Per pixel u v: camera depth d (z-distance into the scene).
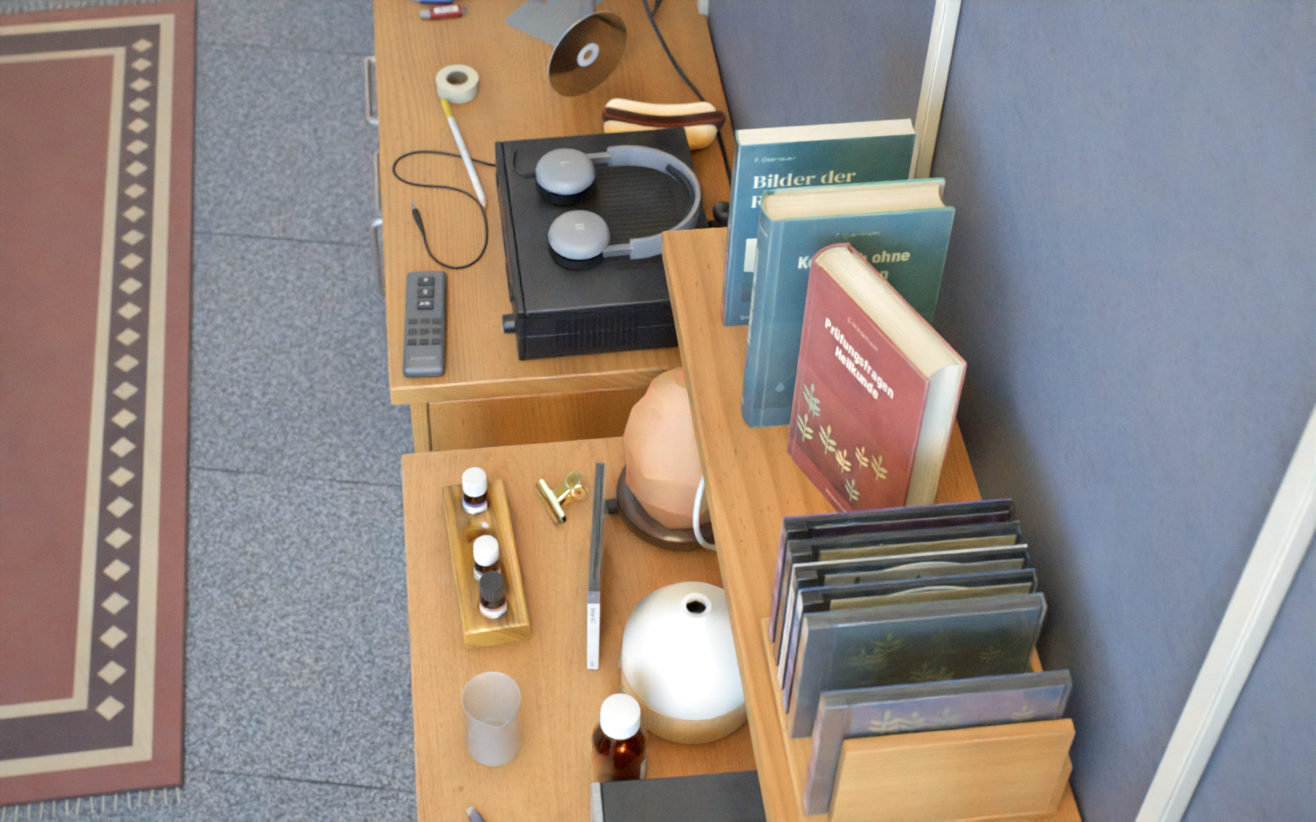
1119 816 1.105
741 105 2.263
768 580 1.282
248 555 2.795
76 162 3.372
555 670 1.740
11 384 3.012
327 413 2.985
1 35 3.616
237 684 2.644
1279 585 0.848
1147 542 1.028
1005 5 1.211
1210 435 0.932
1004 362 1.268
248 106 3.490
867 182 1.349
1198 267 0.932
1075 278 1.114
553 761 1.676
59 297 3.144
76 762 2.551
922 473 1.234
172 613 2.717
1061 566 1.179
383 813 2.510
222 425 2.966
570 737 1.692
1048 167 1.149
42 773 2.539
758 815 1.549
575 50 2.301
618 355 2.062
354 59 3.587
